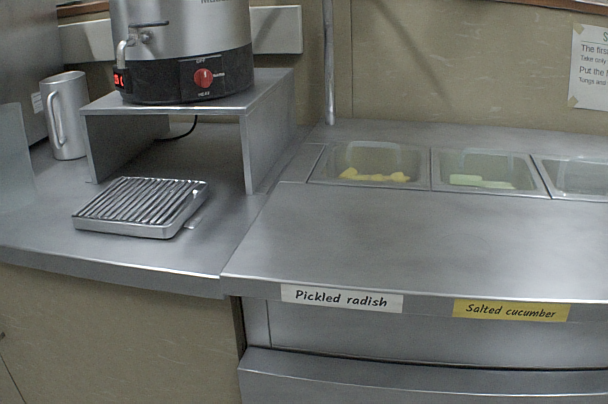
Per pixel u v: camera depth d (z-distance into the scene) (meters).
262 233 0.632
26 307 0.748
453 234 0.604
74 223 0.694
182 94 0.744
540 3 0.851
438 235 0.604
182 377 0.713
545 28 0.875
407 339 0.599
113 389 0.780
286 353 0.648
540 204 0.662
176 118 1.166
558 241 0.569
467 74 0.961
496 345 0.572
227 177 0.850
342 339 0.623
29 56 1.009
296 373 0.613
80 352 0.758
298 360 0.635
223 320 0.638
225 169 0.883
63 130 0.947
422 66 0.978
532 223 0.615
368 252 0.579
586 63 0.877
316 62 1.030
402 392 0.576
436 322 0.578
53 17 1.068
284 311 0.626
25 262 0.668
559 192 0.685
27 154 1.032
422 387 0.574
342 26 0.983
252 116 0.753
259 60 1.057
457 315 0.501
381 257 0.568
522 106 0.956
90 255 0.636
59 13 1.111
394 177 0.849
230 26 0.749
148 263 0.615
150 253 0.636
